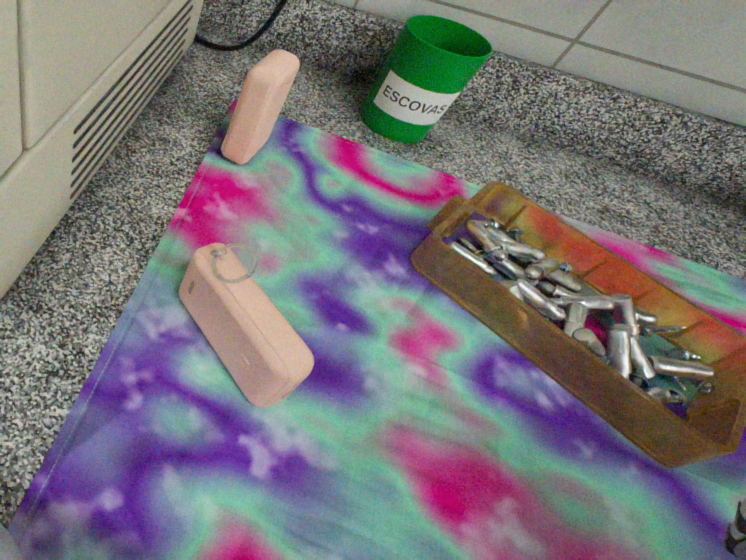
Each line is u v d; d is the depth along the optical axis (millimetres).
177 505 245
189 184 407
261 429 275
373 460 268
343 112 501
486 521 251
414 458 271
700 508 264
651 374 305
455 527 248
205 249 295
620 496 265
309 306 335
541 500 261
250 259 358
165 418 275
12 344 298
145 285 334
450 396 298
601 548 246
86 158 343
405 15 495
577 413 297
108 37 290
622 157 480
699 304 368
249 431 274
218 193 401
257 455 265
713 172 453
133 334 309
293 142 457
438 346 322
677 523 258
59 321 311
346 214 399
